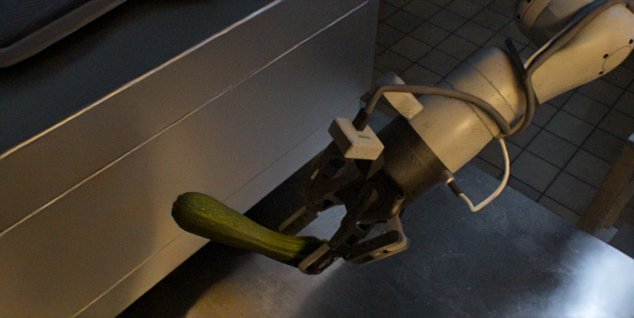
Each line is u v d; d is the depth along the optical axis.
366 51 0.816
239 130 0.666
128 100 0.511
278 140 0.745
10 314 0.532
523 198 0.873
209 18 0.576
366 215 0.518
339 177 0.543
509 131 0.491
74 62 0.522
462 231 0.828
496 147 2.181
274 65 0.654
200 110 0.594
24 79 0.504
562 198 2.007
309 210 0.560
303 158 0.824
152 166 0.580
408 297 0.752
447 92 0.451
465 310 0.740
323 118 0.809
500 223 0.839
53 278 0.551
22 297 0.532
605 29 0.452
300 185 0.886
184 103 0.569
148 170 0.579
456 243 0.813
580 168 2.110
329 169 0.572
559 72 0.470
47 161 0.476
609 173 1.119
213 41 0.557
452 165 0.502
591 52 0.458
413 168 0.495
